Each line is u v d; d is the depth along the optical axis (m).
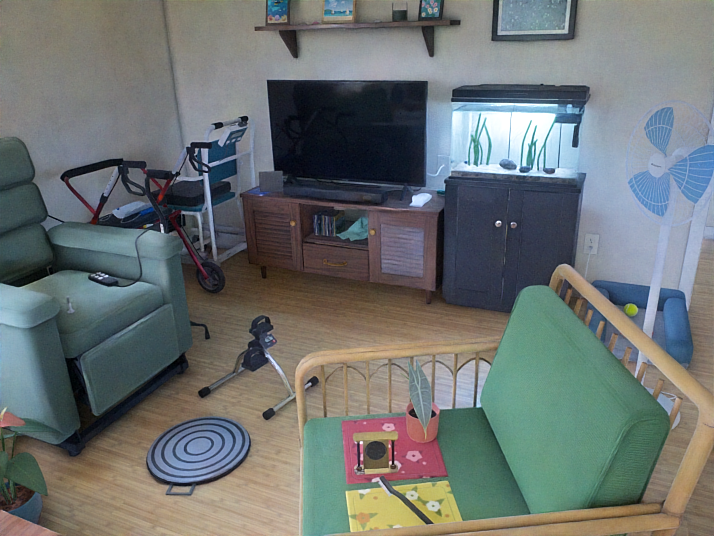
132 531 1.851
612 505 1.114
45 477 2.090
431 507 1.354
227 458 2.126
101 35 3.346
